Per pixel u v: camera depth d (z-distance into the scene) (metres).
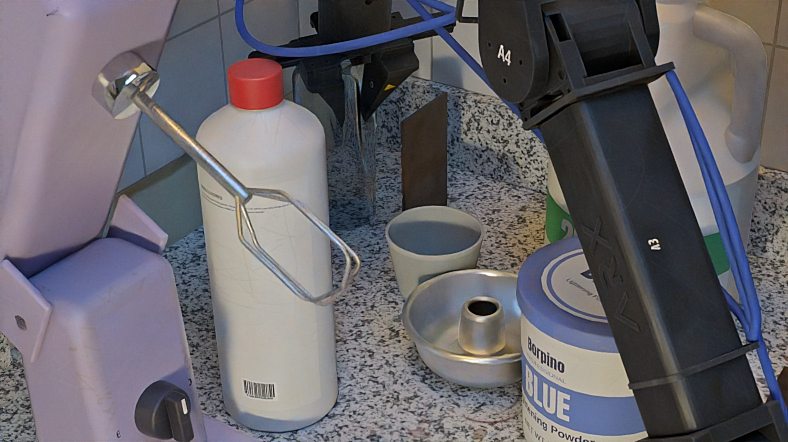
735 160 0.867
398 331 0.968
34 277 0.697
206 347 0.954
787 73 0.976
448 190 1.164
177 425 0.712
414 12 1.160
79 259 0.712
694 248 0.655
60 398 0.708
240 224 0.580
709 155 0.657
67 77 0.582
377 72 0.994
